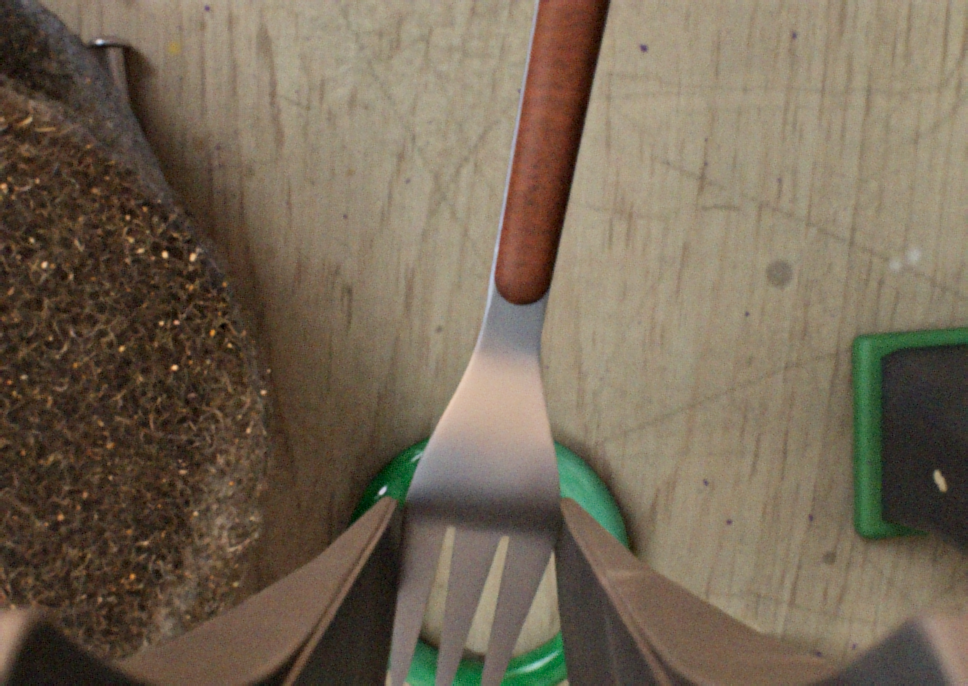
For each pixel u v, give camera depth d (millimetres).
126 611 166
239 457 176
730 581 237
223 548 175
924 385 204
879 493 227
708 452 232
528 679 229
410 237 222
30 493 158
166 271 167
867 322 228
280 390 227
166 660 72
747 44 218
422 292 224
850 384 230
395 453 230
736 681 64
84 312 160
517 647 238
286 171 219
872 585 239
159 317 166
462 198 221
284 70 216
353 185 220
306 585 97
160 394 167
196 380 170
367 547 114
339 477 230
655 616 87
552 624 238
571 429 230
